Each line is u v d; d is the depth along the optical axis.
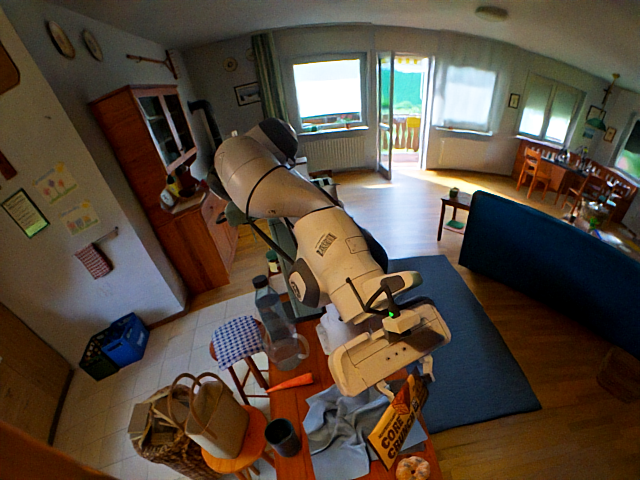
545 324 2.165
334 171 3.405
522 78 1.844
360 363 0.394
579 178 2.835
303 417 0.835
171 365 1.959
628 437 1.825
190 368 1.941
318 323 0.966
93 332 1.799
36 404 1.479
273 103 1.913
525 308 2.221
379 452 0.381
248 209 0.343
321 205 0.370
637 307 1.573
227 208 0.508
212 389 0.933
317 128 2.582
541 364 2.001
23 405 1.330
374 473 0.783
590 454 1.764
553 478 1.700
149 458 1.139
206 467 1.466
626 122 2.004
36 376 1.457
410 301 0.401
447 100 2.250
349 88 2.053
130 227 1.195
